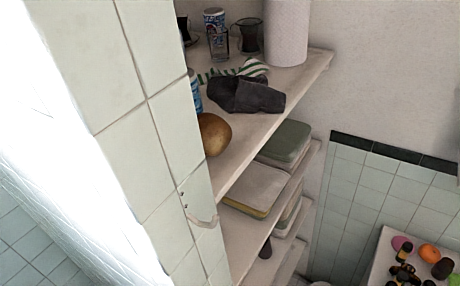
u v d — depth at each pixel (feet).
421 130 2.826
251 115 2.037
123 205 0.848
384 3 2.355
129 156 0.752
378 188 3.526
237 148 1.772
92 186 0.910
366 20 2.503
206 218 1.237
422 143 2.900
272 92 2.176
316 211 4.479
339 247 4.692
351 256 4.665
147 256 1.092
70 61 0.549
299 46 2.489
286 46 2.464
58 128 0.753
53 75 0.564
